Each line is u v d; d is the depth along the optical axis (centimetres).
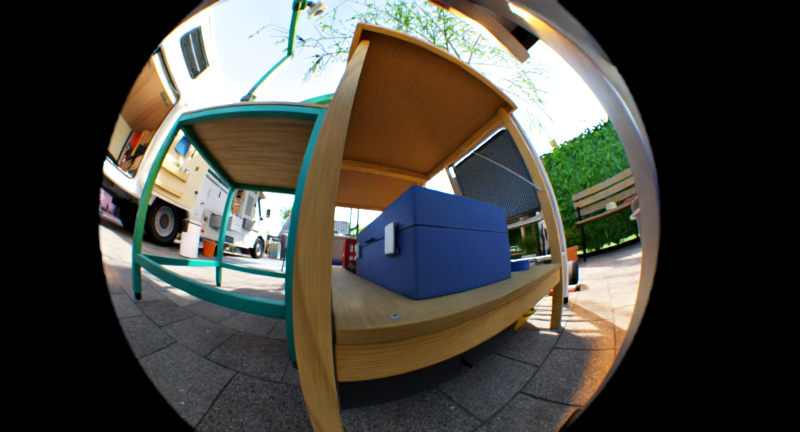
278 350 22.5
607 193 48.6
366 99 47.3
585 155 82.3
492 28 5.6
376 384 13.4
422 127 59.9
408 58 31.0
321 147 10.7
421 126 59.4
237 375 9.9
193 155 105.0
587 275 35.2
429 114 52.6
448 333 9.9
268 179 66.4
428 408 10.6
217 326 20.3
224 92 131.8
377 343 8.4
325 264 8.5
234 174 57.4
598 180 66.3
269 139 41.1
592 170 74.0
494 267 20.0
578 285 28.0
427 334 9.4
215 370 7.7
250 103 26.2
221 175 51.4
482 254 19.6
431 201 18.7
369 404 11.9
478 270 18.7
